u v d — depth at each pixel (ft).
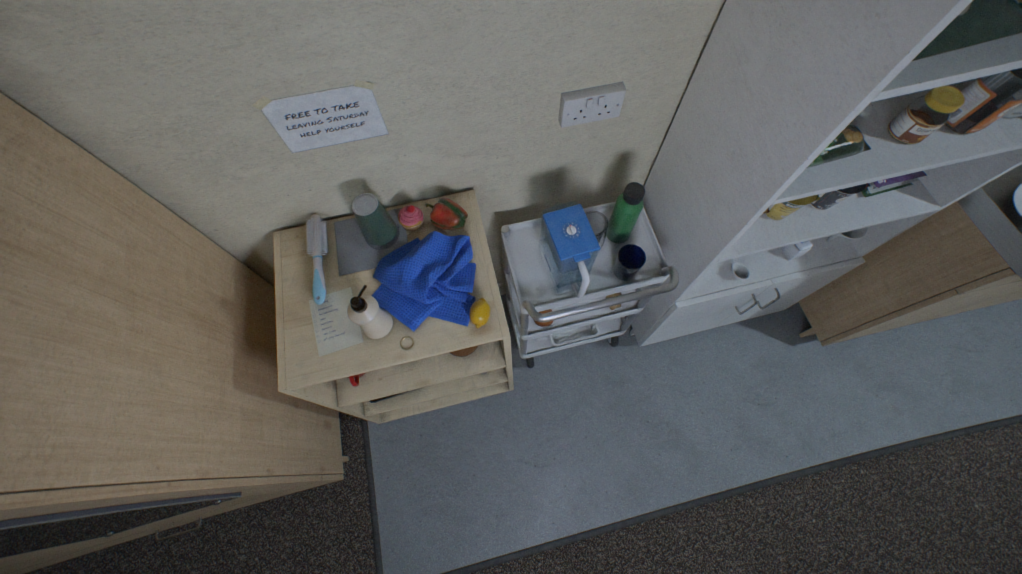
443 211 3.741
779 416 5.998
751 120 2.919
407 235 3.917
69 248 2.482
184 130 2.845
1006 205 3.804
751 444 5.857
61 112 2.570
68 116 2.599
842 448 5.843
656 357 6.317
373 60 2.723
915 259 4.537
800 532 5.465
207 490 3.188
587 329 5.958
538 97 3.338
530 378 6.202
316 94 2.837
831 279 5.301
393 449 5.833
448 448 5.839
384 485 5.663
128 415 2.605
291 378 3.421
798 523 5.502
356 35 2.554
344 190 3.745
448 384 5.243
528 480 5.686
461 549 5.385
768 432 5.917
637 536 5.439
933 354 6.340
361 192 3.824
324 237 3.789
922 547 5.426
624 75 3.350
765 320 6.534
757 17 2.673
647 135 4.096
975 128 3.079
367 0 2.394
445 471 5.728
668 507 5.559
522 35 2.823
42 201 2.402
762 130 2.839
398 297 3.634
